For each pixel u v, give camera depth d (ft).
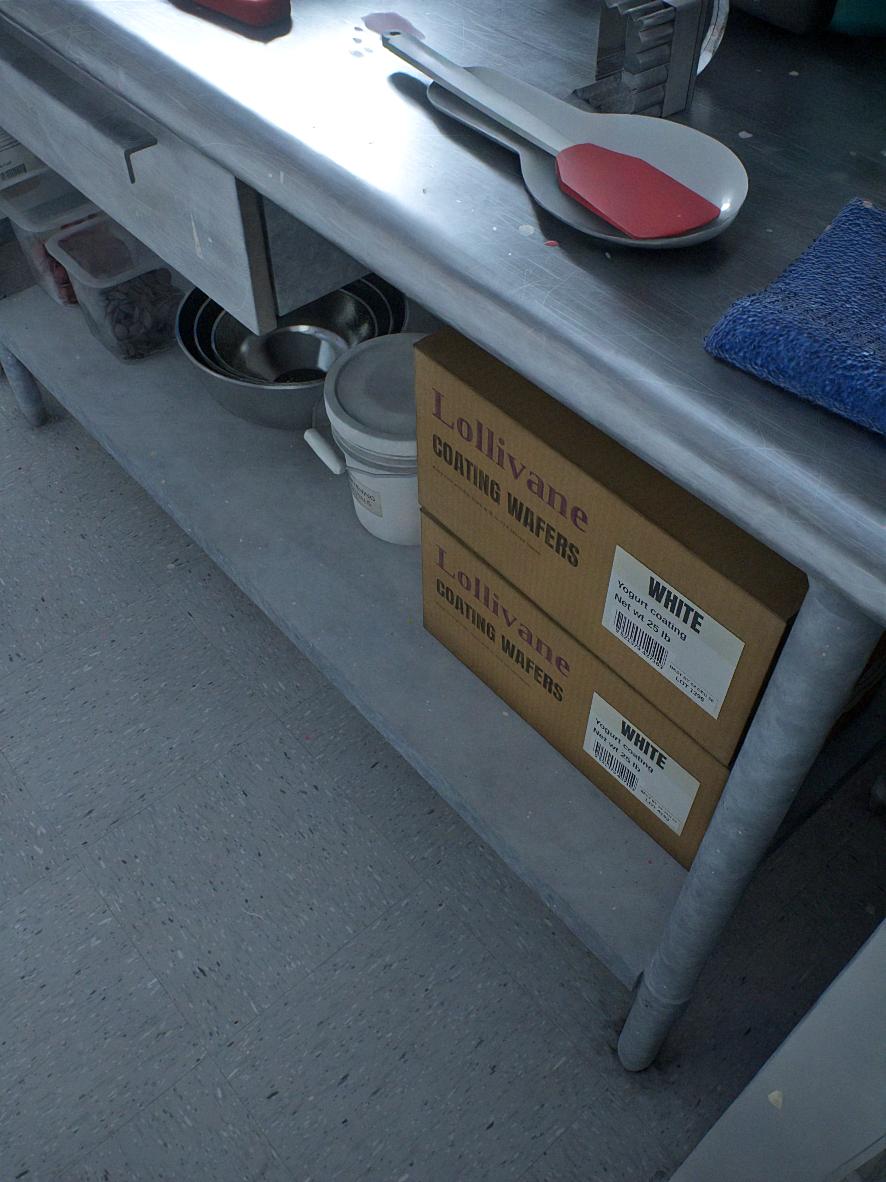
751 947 3.939
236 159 2.011
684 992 2.971
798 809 3.399
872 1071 1.466
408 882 4.107
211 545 4.194
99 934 3.976
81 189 2.854
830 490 1.335
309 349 4.806
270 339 4.775
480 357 2.862
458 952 3.929
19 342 4.979
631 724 3.043
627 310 1.569
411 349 3.953
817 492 1.340
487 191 1.787
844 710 3.369
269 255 2.364
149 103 2.175
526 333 1.600
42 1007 3.803
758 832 2.194
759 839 2.221
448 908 4.039
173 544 5.255
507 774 3.483
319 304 4.729
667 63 1.881
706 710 2.696
